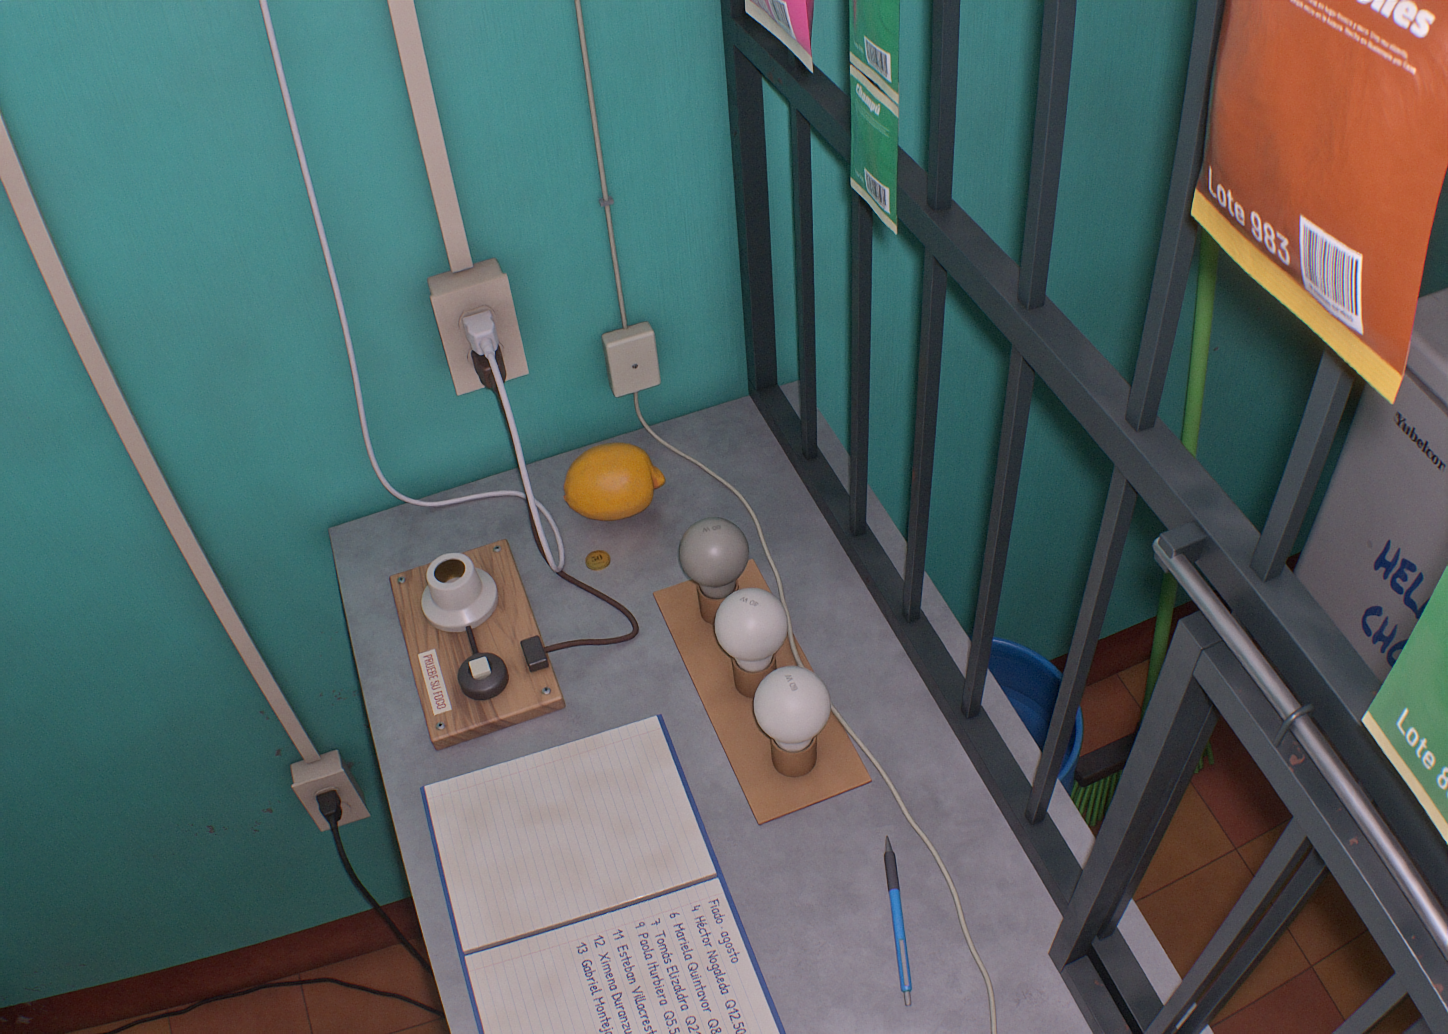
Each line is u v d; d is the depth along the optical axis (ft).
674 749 3.288
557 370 3.897
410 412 3.788
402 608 3.630
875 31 2.034
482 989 2.801
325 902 5.514
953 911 2.913
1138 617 6.548
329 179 3.140
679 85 3.356
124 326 3.176
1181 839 6.131
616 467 3.752
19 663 3.831
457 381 3.624
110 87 2.699
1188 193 1.627
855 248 2.934
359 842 5.271
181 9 2.646
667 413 4.204
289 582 4.078
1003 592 5.817
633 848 3.059
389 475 3.929
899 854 3.037
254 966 5.717
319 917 5.589
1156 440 1.956
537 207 3.462
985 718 3.206
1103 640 6.567
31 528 3.487
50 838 4.497
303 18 2.800
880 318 4.270
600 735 3.307
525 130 3.274
